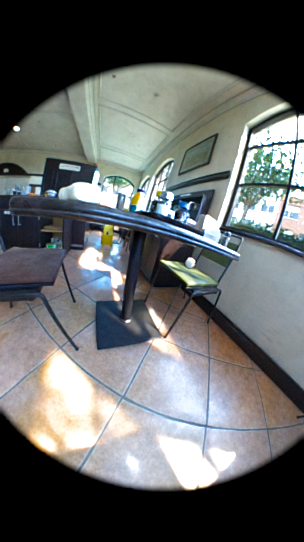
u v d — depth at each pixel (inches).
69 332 21.30
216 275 45.29
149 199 131.00
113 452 5.46
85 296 34.58
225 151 35.32
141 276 63.00
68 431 5.66
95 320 27.99
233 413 13.21
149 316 35.65
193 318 42.50
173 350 27.32
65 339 19.32
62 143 66.63
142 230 8.44
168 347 27.84
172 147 78.45
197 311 47.68
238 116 22.75
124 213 7.17
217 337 35.59
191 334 34.43
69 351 17.52
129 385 16.57
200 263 53.31
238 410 13.69
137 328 29.74
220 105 24.78
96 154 103.16
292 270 21.43
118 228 199.89
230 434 9.21
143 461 5.16
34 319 18.64
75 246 67.47
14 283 8.36
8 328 12.43
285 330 21.43
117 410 11.69
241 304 35.12
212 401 16.00
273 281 26.26
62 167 38.60
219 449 6.92
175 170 73.85
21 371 8.60
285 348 20.19
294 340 18.58
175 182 73.54
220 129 33.79
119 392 14.70
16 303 18.43
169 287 61.03
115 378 16.88
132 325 30.13
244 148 29.60
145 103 32.54
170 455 6.44
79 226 62.93
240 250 36.17
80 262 54.91
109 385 15.23
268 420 9.97
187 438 9.19
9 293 7.58
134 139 75.86
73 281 38.89
